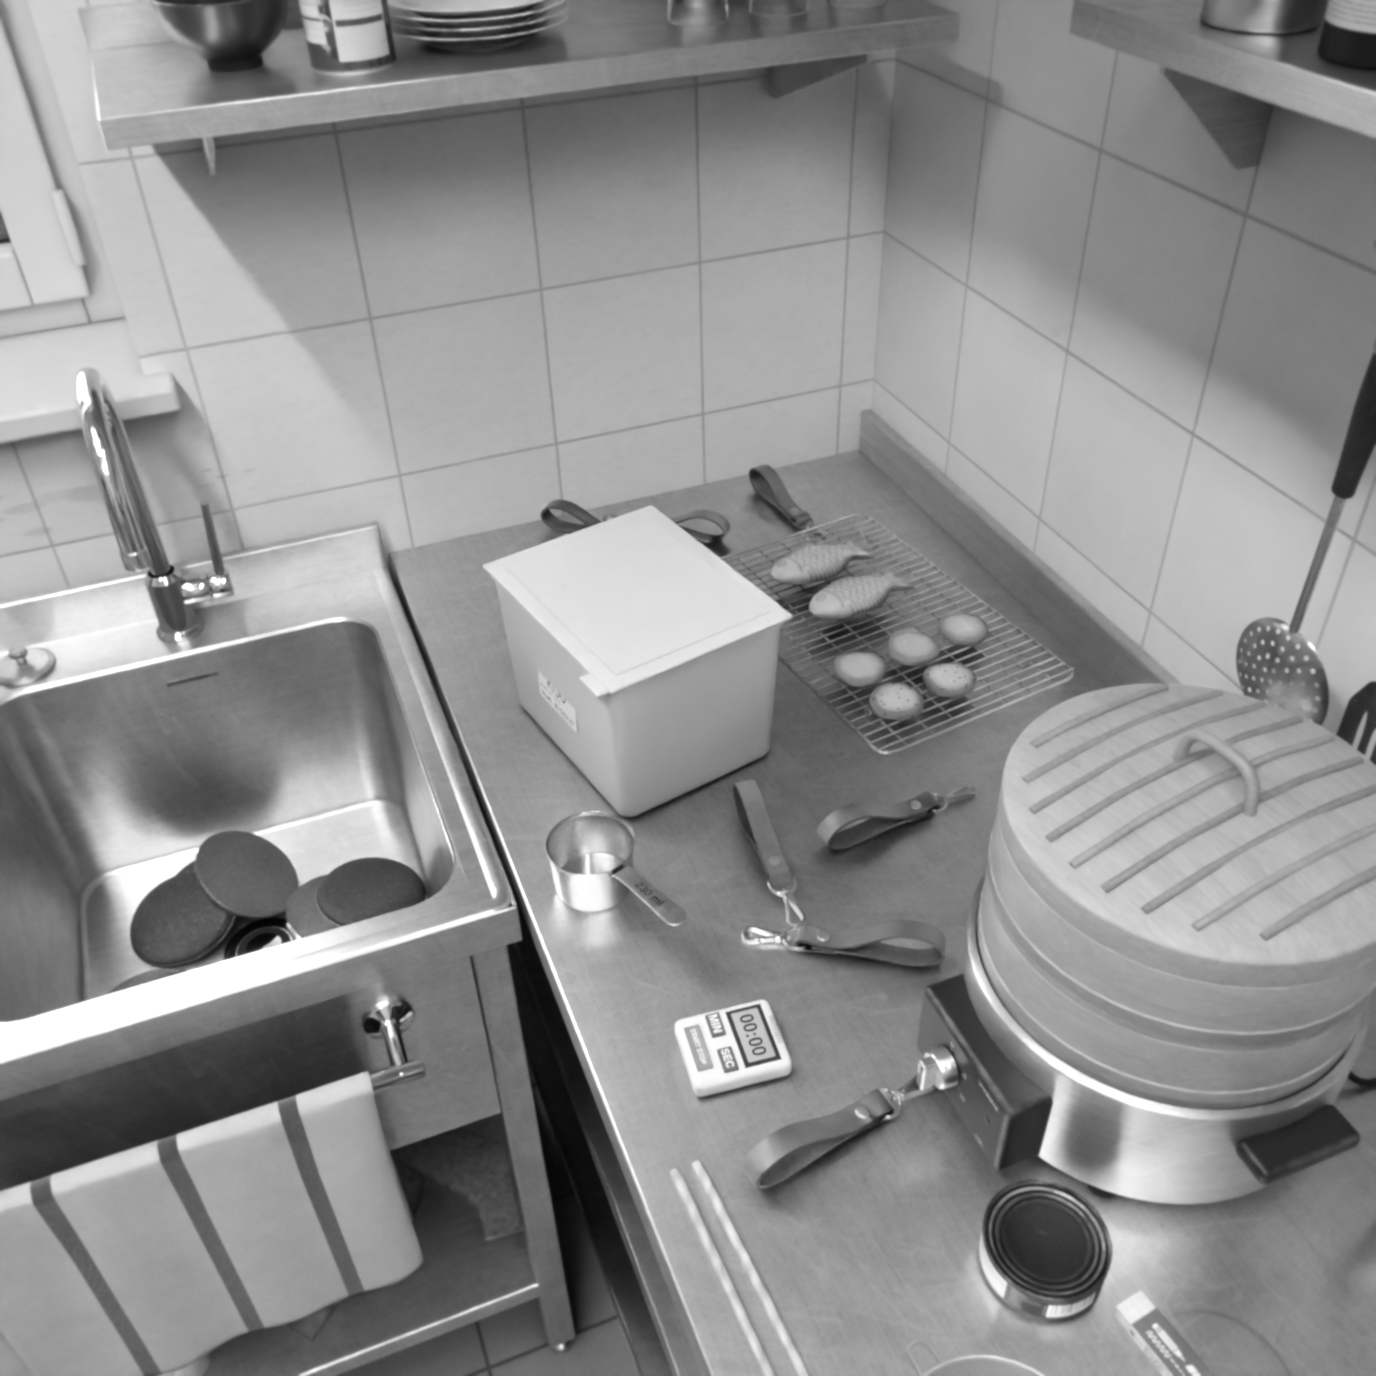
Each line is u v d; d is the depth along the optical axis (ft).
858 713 4.452
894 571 5.135
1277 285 3.445
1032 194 4.341
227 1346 5.098
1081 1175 2.983
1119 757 2.833
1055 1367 2.742
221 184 4.323
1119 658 4.429
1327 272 3.281
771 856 3.825
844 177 5.134
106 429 3.903
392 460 5.129
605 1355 5.673
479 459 5.266
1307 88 2.635
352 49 3.575
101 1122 3.724
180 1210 3.704
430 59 3.738
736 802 4.072
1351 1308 2.822
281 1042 3.805
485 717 4.490
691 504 5.584
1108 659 4.491
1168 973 2.536
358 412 4.961
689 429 5.550
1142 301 3.960
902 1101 3.256
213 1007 3.595
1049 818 2.738
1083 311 4.241
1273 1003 2.530
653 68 3.775
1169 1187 2.906
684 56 3.787
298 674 5.061
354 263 4.632
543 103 4.550
